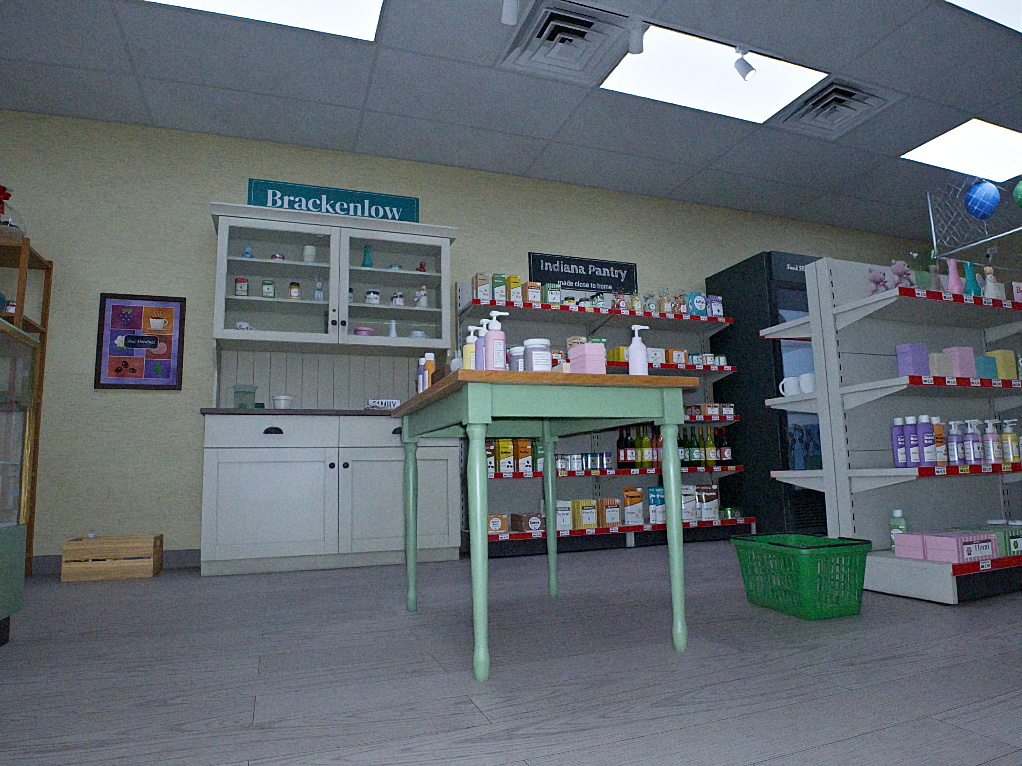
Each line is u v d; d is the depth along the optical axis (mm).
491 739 1165
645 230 4983
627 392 1752
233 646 1848
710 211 5243
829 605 1994
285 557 3363
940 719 1158
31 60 3119
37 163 3555
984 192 4730
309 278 3975
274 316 3897
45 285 3466
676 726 1198
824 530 4289
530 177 4675
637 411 1755
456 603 2438
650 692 1392
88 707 1334
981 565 2109
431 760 1081
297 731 1213
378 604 2447
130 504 3499
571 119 3911
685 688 1409
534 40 3302
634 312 4362
